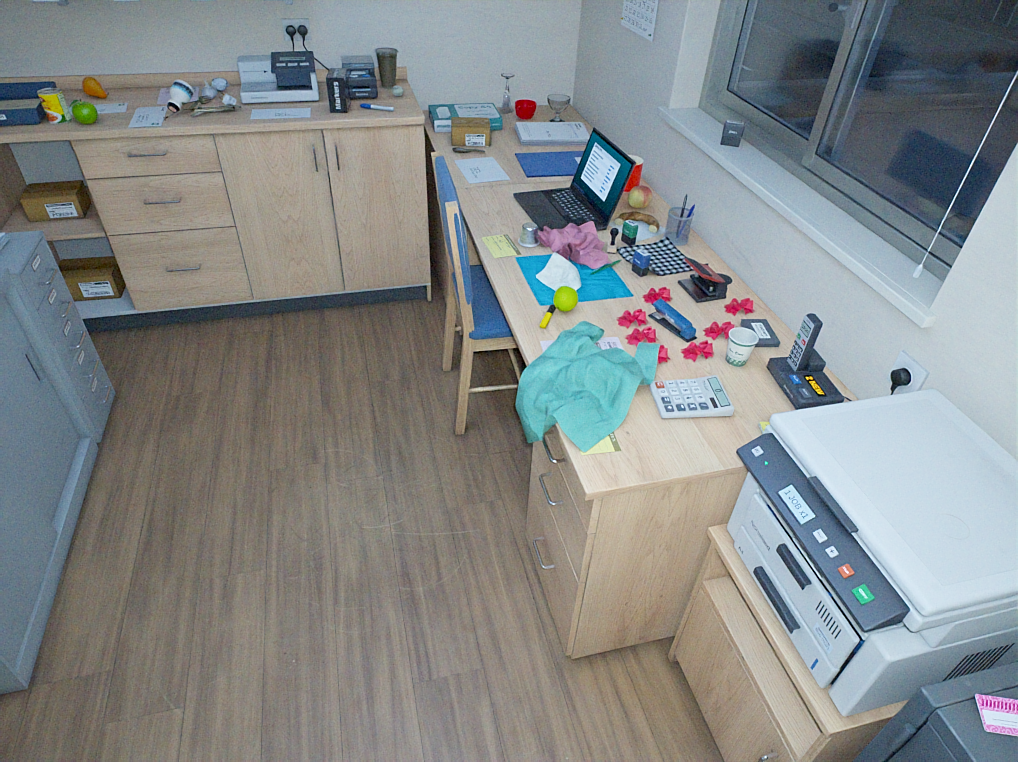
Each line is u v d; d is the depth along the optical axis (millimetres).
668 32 2290
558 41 3074
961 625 1021
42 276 2129
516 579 2046
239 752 1639
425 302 3205
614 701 1772
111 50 2672
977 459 1187
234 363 2793
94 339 2880
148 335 2917
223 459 2377
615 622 1752
